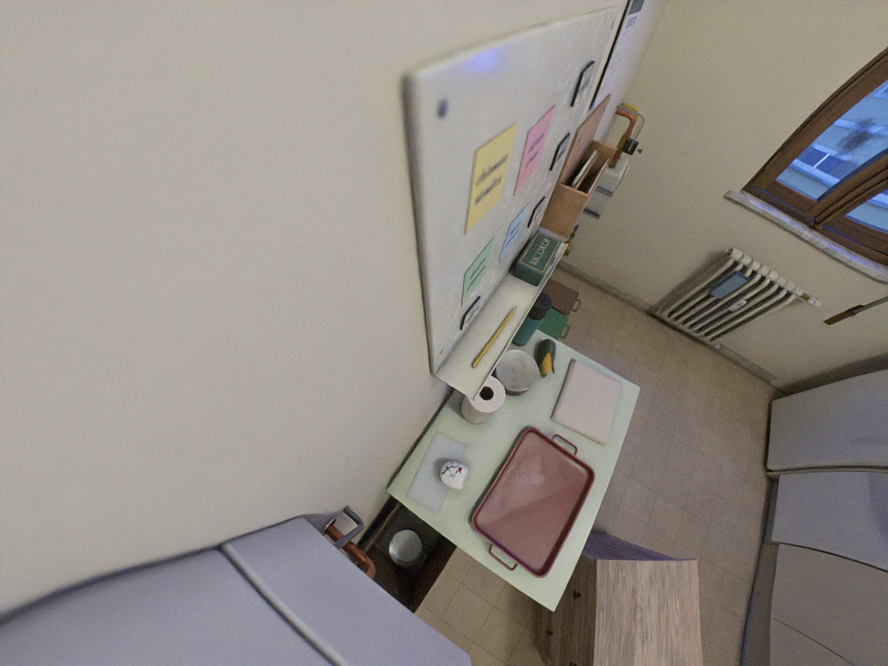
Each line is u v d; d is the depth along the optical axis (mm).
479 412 667
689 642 639
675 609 693
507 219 349
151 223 64
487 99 155
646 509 1340
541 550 685
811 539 950
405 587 1078
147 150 55
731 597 1083
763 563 1122
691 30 795
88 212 51
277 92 74
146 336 77
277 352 135
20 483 57
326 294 145
